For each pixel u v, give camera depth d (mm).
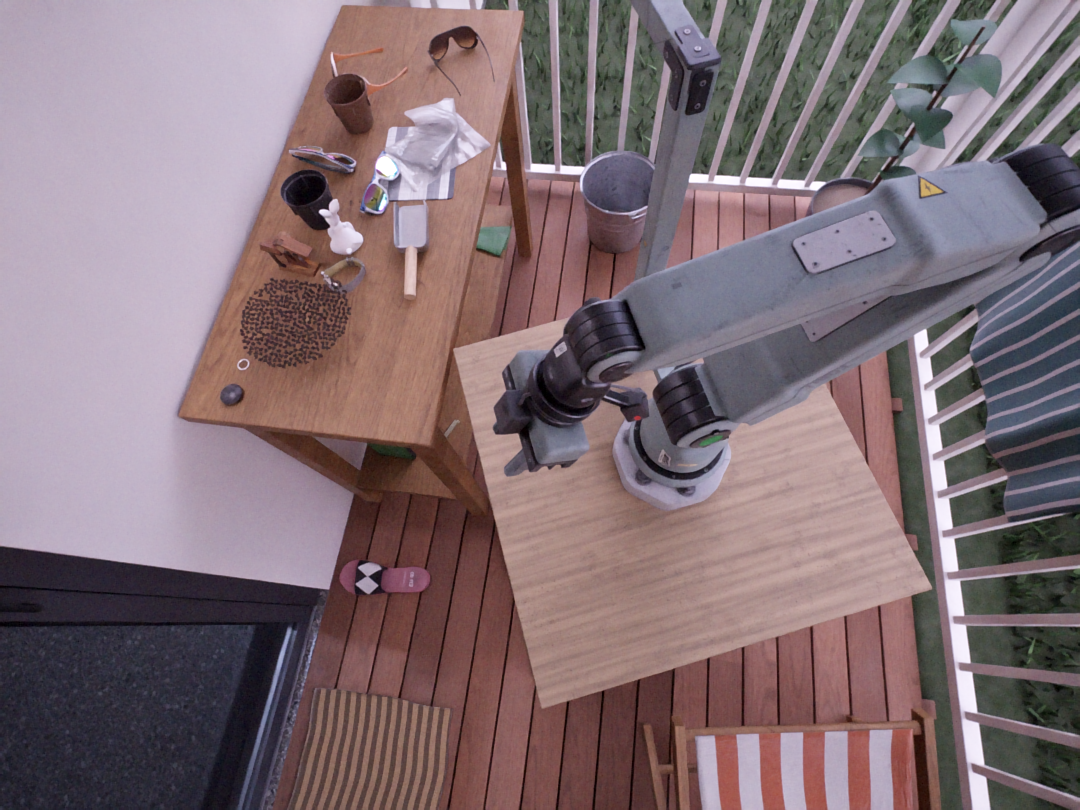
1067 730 1481
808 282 398
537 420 506
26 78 685
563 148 2342
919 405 1704
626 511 844
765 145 2287
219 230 1048
